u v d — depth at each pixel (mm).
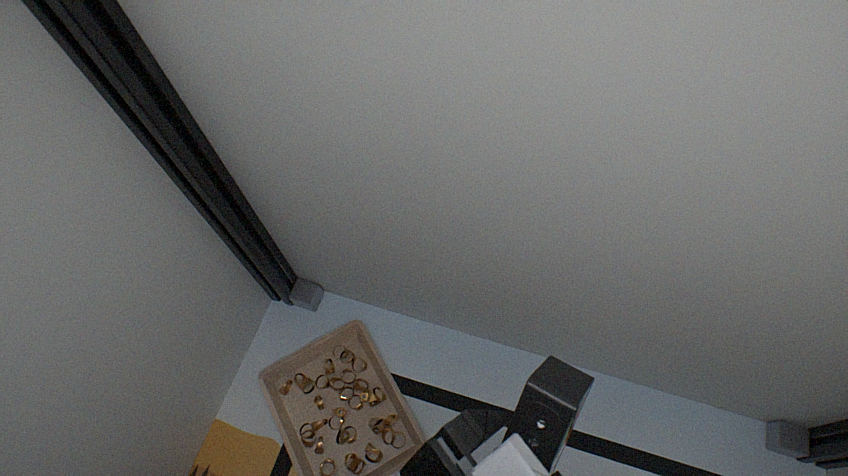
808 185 344
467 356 829
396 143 451
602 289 566
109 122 471
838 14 246
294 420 792
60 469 520
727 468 741
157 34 422
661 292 531
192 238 633
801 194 353
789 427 730
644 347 668
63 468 523
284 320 867
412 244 618
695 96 312
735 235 414
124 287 542
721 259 448
